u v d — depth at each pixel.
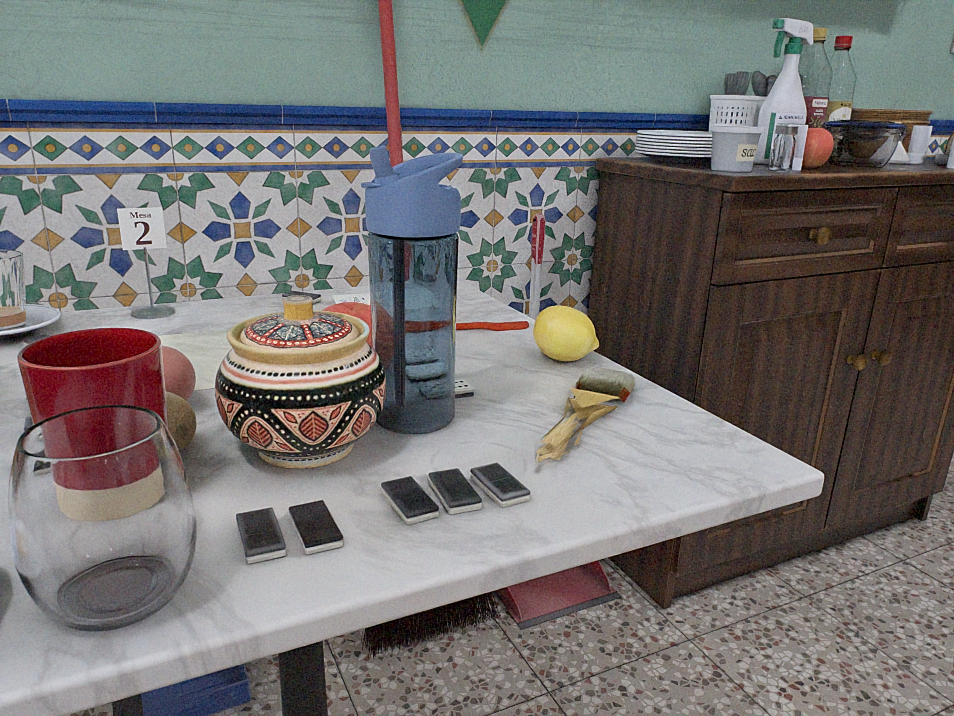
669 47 1.544
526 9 1.379
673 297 1.387
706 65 1.600
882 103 1.877
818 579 1.654
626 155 1.583
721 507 0.524
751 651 1.429
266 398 0.505
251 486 0.525
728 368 1.360
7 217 1.121
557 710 1.277
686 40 1.557
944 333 1.637
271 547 0.440
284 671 0.812
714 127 1.271
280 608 0.402
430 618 1.442
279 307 0.967
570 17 1.423
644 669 1.376
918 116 1.670
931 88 1.940
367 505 0.505
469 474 0.551
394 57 1.243
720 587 1.616
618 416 0.660
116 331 0.511
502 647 1.421
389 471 0.552
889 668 1.395
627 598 1.572
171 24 1.134
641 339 1.491
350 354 0.534
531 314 1.503
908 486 1.776
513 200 1.497
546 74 1.439
